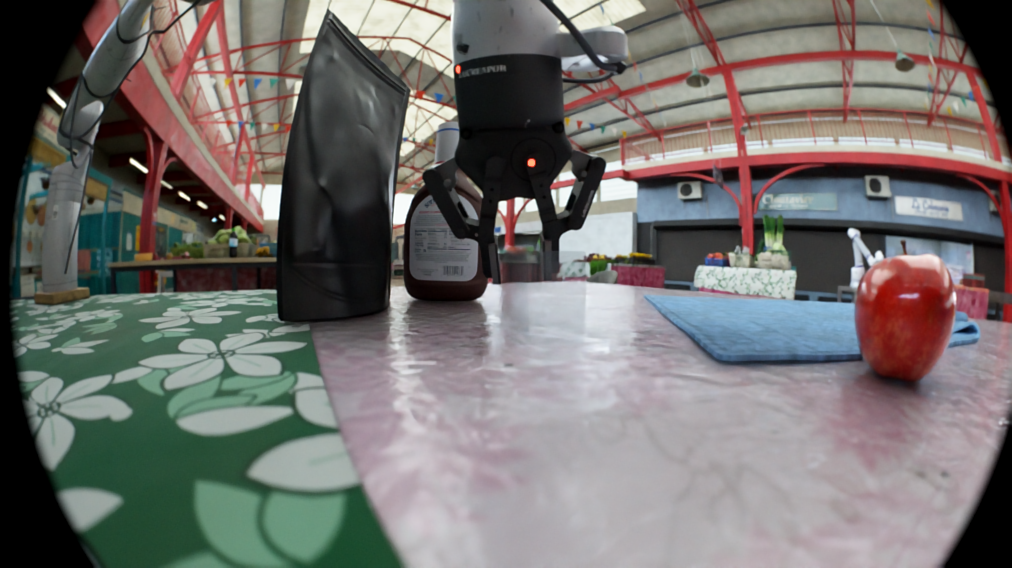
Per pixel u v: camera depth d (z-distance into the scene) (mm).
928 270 51
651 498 56
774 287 2751
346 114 245
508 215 13800
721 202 8148
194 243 1684
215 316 197
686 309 337
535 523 51
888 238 5215
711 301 421
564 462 74
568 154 207
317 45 188
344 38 222
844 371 106
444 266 377
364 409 97
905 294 63
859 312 97
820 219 5617
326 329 209
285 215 202
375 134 298
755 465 59
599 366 157
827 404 79
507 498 59
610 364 160
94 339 61
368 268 278
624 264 4933
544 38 149
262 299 321
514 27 139
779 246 3090
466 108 174
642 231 10447
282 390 95
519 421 98
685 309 336
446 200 217
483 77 157
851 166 4685
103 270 1610
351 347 170
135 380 56
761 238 7279
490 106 166
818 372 113
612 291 624
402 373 136
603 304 412
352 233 256
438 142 375
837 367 113
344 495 51
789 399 93
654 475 65
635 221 10527
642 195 10347
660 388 123
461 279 383
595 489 62
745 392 108
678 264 9524
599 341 210
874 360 83
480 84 160
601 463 73
